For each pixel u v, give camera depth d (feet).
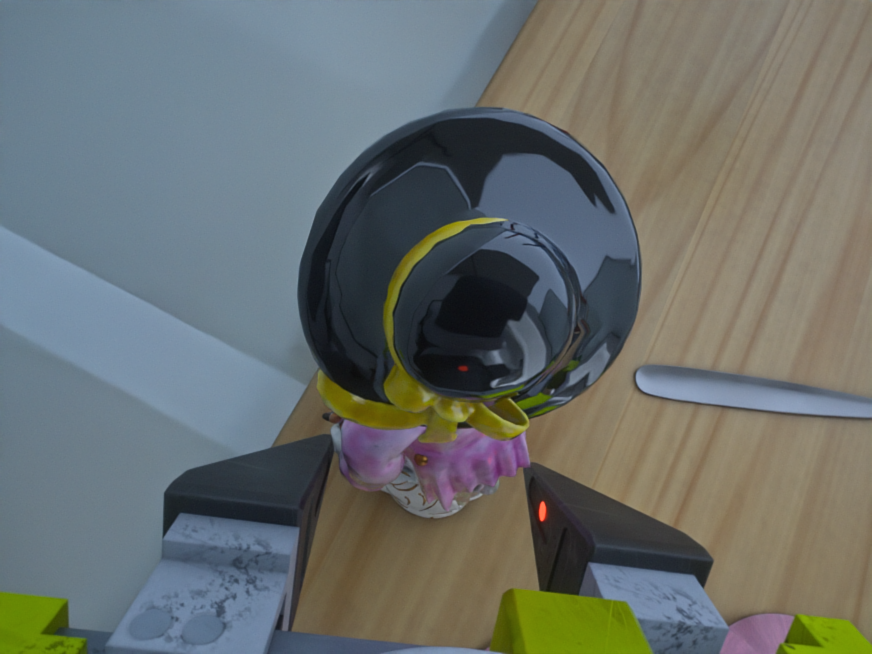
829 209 0.942
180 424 0.628
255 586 0.323
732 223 0.924
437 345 0.203
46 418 0.419
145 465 0.596
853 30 1.060
